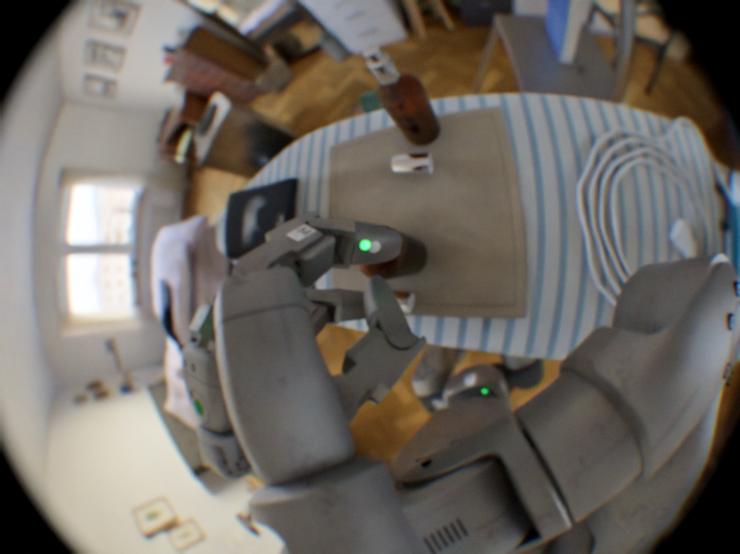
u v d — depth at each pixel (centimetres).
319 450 5.4
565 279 19.6
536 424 5.0
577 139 16.7
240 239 45.4
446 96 102.4
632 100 41.3
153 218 250.8
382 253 13.0
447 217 26.4
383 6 77.0
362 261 13.0
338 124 33.9
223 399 15.6
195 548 47.4
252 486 91.9
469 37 86.6
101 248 185.1
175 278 136.6
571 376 5.5
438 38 97.0
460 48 91.6
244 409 5.2
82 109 92.7
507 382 37.2
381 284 13.6
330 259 11.9
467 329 25.9
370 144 31.0
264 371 5.8
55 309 111.1
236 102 112.3
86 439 74.0
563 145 18.0
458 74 96.3
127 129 176.5
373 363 9.5
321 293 15.7
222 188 227.2
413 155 25.4
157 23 60.9
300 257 9.9
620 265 15.5
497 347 24.0
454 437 22.4
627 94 42.1
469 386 37.9
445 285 27.0
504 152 22.0
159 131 227.6
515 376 36.7
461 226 25.6
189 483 104.7
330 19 89.0
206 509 87.1
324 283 36.6
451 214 26.2
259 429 5.1
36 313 81.5
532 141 20.0
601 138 14.5
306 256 9.9
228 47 122.8
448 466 5.9
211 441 14.9
